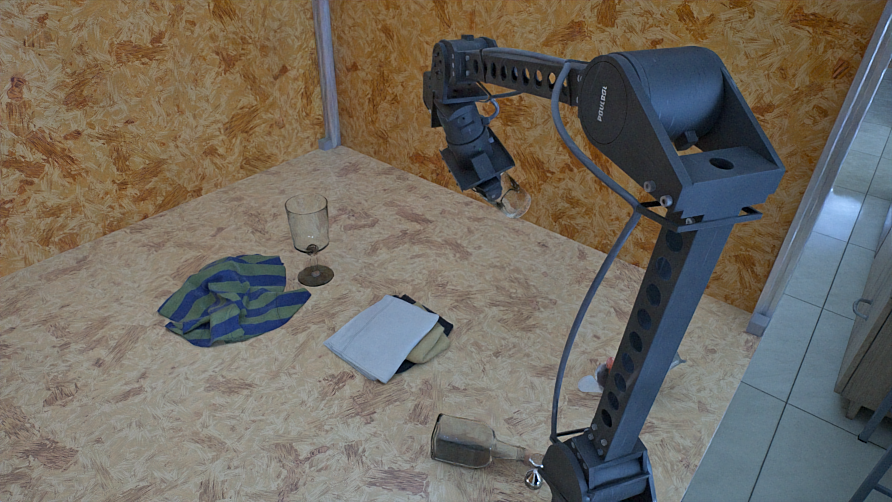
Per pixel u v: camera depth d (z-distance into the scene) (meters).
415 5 1.242
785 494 1.541
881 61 0.754
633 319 0.471
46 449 0.780
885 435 1.710
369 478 0.756
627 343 0.485
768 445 1.670
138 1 1.097
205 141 1.318
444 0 1.188
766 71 0.870
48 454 0.774
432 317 0.954
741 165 0.372
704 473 1.588
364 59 1.414
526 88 0.581
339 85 1.517
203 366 0.913
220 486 0.741
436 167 1.417
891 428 1.732
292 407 0.850
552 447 0.606
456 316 1.027
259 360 0.927
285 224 1.269
